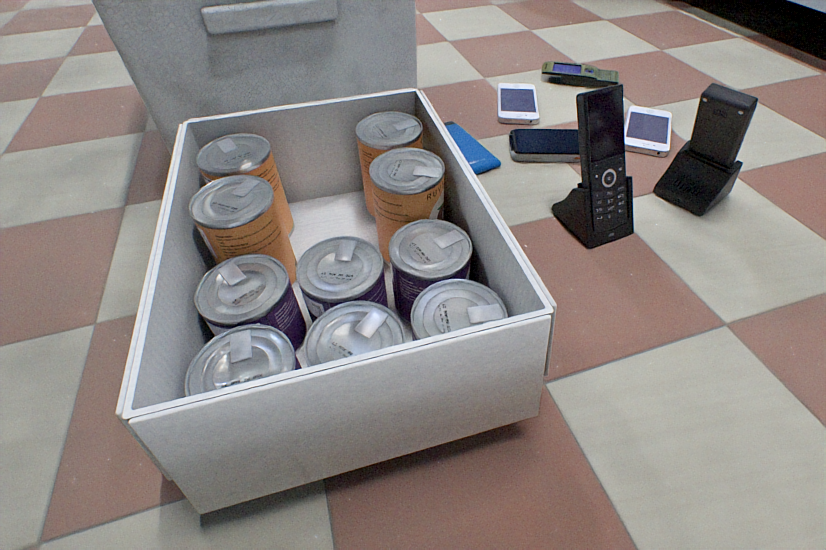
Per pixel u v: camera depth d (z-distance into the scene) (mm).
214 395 242
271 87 513
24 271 489
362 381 260
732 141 470
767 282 460
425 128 491
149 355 270
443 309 344
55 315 446
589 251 497
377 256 386
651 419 360
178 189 386
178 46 454
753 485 324
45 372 400
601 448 345
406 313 415
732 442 346
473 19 1047
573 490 324
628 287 459
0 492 329
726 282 461
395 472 335
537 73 829
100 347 418
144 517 316
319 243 396
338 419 274
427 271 372
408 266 377
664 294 452
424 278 365
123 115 741
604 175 476
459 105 746
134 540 306
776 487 323
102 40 989
